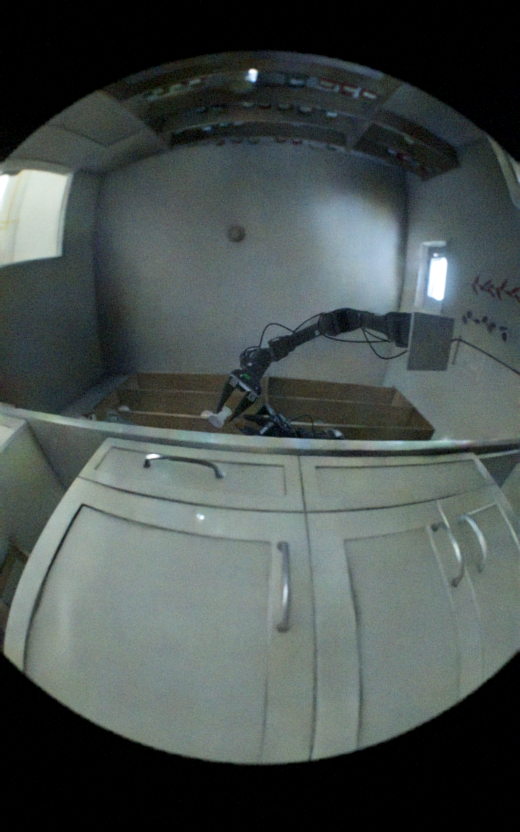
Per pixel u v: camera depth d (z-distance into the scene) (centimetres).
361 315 63.9
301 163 111.3
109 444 46.1
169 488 37.8
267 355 63.0
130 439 48.8
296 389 175.9
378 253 152.6
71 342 158.4
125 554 25.5
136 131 46.4
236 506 35.9
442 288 109.6
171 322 196.8
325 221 143.1
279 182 125.1
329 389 174.5
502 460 48.2
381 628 16.5
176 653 14.0
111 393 139.6
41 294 104.7
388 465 45.1
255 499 37.4
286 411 149.2
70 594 16.0
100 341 205.1
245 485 41.0
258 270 171.2
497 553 19.0
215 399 146.8
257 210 141.6
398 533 30.4
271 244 158.4
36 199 81.5
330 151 98.8
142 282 175.1
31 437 51.3
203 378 174.3
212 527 31.9
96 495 33.2
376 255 153.9
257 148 103.2
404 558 26.0
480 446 46.7
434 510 32.6
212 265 169.3
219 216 144.8
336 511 35.6
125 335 202.9
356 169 107.1
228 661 14.1
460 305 96.4
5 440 38.3
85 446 51.9
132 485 37.1
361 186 117.6
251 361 62.8
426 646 10.8
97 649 10.1
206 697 8.5
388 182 108.3
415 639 12.8
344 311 69.5
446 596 17.2
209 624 18.8
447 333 35.4
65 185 66.4
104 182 106.1
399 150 53.4
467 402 98.7
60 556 20.7
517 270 38.6
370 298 176.1
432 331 35.8
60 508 28.2
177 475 41.7
